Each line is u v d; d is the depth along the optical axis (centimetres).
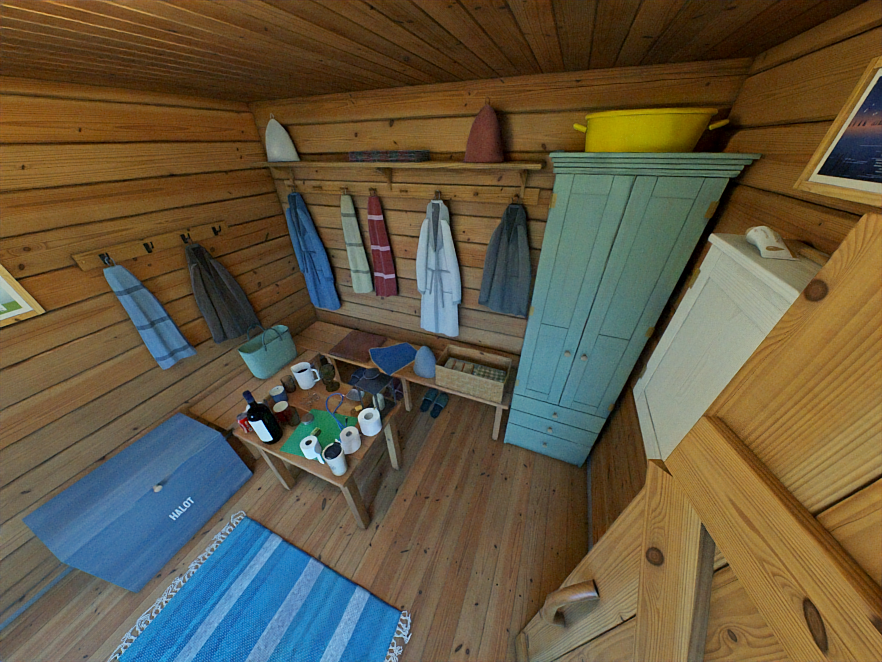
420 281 198.2
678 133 93.8
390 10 63.1
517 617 134.7
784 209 71.0
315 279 238.7
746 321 54.2
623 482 131.5
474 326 213.9
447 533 164.9
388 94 150.1
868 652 18.0
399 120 156.5
